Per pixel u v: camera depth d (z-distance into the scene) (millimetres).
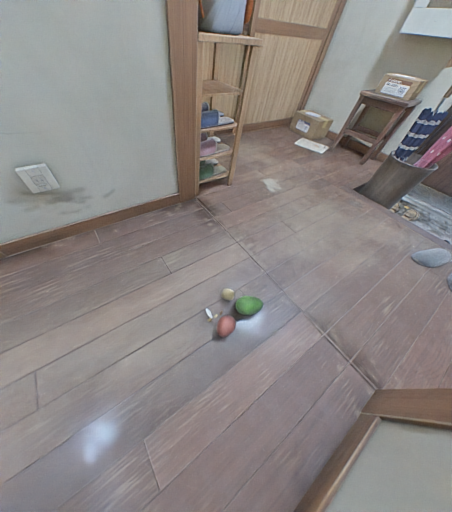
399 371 590
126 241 825
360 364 593
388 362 604
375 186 1194
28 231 717
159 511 385
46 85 492
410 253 932
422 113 956
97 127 612
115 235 841
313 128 1739
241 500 403
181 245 838
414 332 675
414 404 421
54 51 462
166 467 423
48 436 438
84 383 504
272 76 1541
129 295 670
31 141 550
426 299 768
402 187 1107
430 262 863
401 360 611
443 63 1196
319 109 1859
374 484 348
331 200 1173
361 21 1408
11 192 607
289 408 508
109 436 446
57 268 713
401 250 940
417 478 311
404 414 416
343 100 1679
